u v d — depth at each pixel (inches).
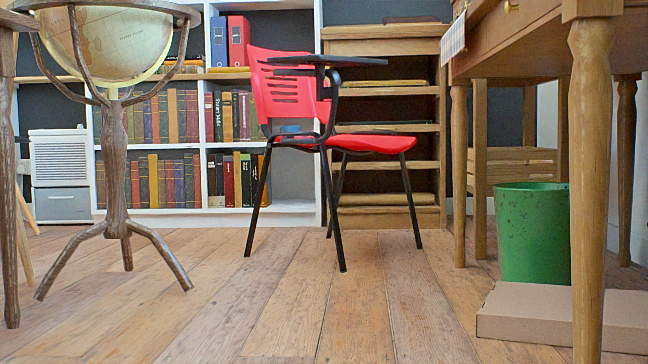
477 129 85.03
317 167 118.24
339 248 80.20
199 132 119.85
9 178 57.87
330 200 80.59
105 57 66.46
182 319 61.04
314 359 49.56
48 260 91.98
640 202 82.23
